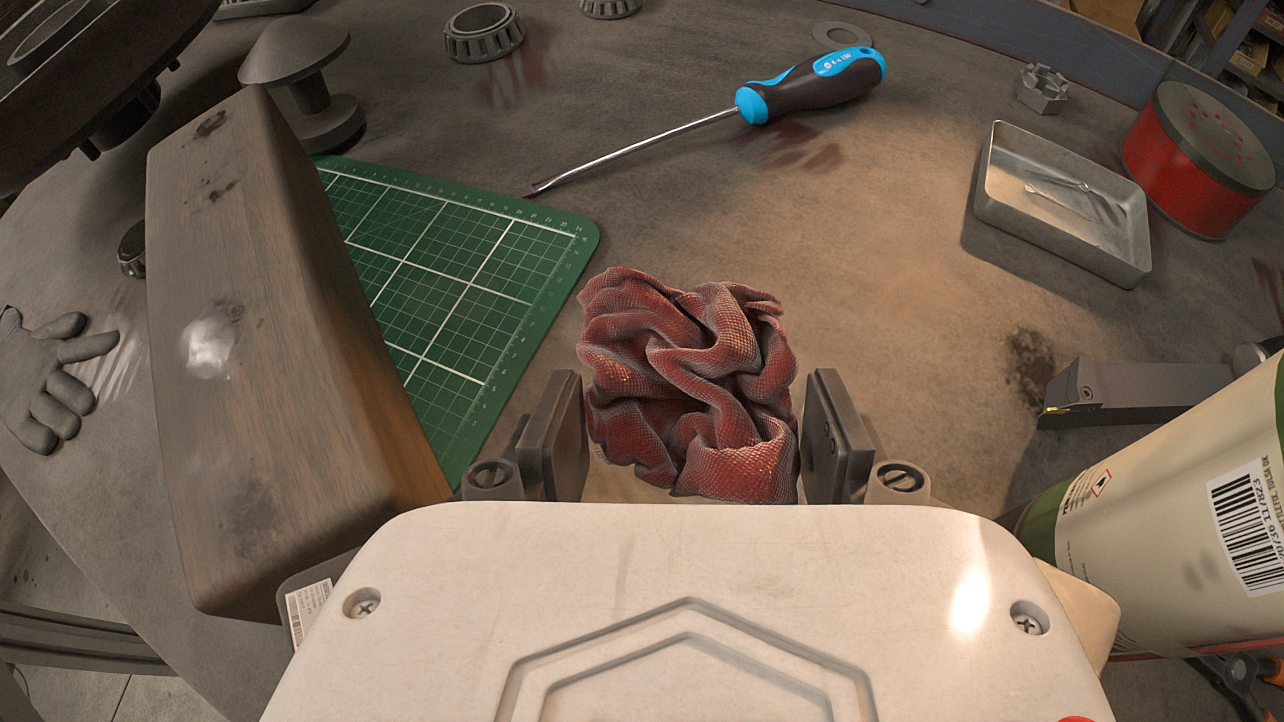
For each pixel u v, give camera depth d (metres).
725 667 0.056
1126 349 0.260
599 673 0.056
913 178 0.324
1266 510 0.073
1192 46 1.249
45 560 1.169
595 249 0.314
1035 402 0.253
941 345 0.273
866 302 0.288
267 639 0.239
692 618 0.061
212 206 0.238
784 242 0.309
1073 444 0.242
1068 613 0.076
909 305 0.285
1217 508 0.087
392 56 0.438
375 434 0.182
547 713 0.052
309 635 0.064
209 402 0.189
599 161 0.336
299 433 0.179
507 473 0.117
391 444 0.194
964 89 0.361
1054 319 0.273
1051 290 0.281
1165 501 0.105
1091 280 0.281
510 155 0.360
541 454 0.119
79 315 0.340
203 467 0.177
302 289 0.207
